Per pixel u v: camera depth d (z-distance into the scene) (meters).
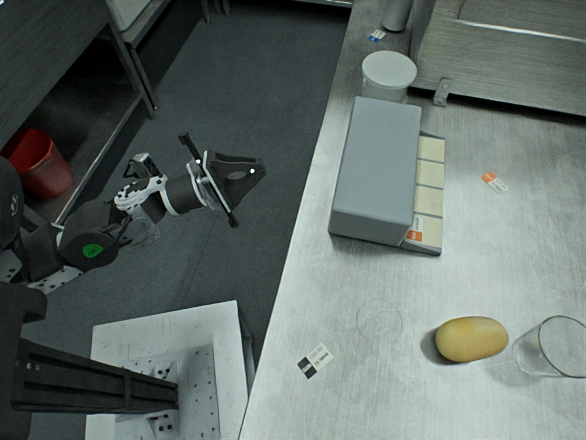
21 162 1.476
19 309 0.336
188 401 0.866
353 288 0.580
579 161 0.713
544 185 0.683
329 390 0.505
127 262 1.568
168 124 1.985
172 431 0.827
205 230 1.648
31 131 1.421
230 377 0.903
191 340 0.949
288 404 0.496
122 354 0.930
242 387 0.891
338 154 0.722
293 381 0.511
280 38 2.380
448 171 0.700
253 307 1.467
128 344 0.943
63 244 0.486
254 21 2.481
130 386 0.612
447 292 0.576
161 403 0.750
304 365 0.520
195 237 1.630
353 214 0.557
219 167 0.491
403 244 0.601
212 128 1.969
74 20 1.303
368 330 0.547
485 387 0.505
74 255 0.491
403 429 0.480
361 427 0.481
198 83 2.156
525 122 0.767
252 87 2.136
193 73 2.203
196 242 1.617
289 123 1.986
